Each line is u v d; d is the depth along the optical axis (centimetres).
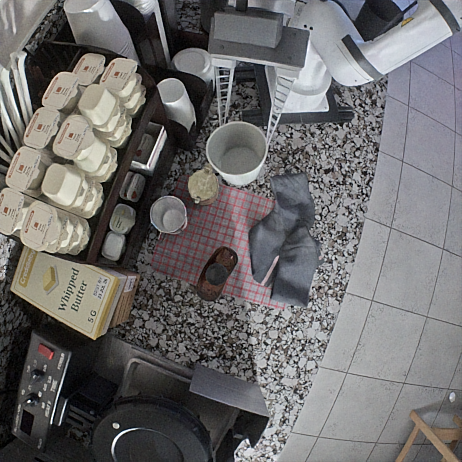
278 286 66.3
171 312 66.5
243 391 56.8
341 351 151.7
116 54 38.2
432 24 30.7
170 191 70.2
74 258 39.7
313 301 66.9
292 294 65.8
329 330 66.0
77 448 57.7
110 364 62.5
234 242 68.6
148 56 53.4
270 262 67.8
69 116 33.8
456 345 150.8
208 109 72.5
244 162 46.8
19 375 59.7
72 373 49.4
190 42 64.6
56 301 50.2
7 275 50.0
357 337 152.8
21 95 30.8
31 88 40.1
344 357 151.2
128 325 65.9
